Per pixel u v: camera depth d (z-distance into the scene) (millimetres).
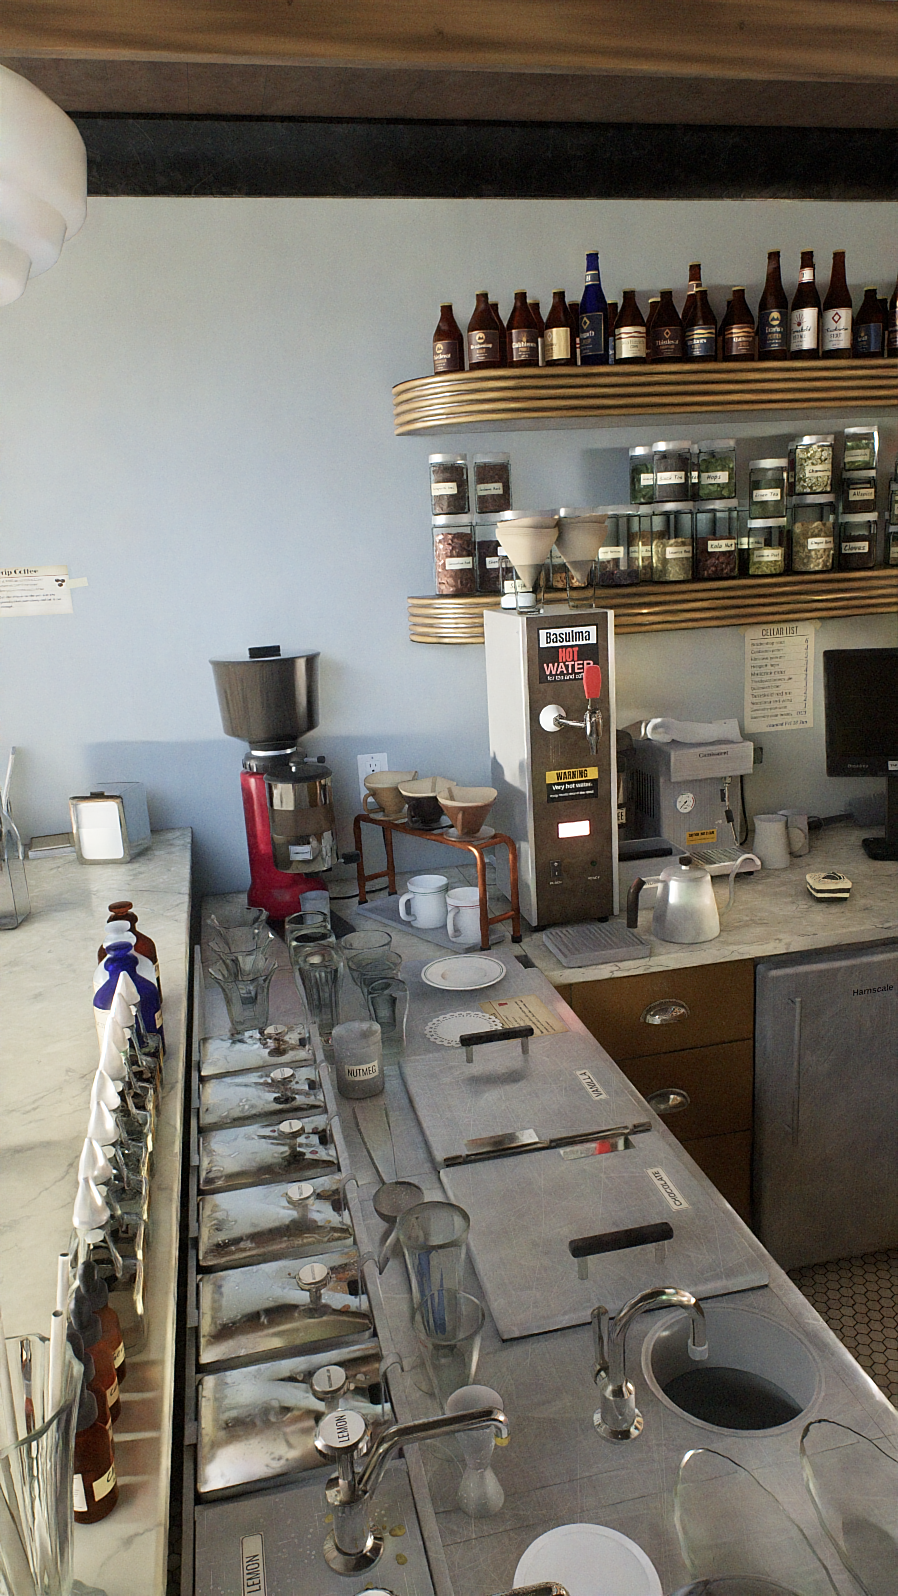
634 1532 833
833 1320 2143
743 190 2394
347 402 2337
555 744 2060
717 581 2357
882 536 2685
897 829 2545
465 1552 825
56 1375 553
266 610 2400
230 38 1770
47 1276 940
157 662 2375
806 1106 2146
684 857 2072
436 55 1842
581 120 2162
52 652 2323
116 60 1784
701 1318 919
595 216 2361
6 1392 605
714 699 2687
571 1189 1239
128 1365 831
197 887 2510
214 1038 1513
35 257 1180
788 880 2381
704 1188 1260
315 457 2349
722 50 1941
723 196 2393
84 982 1590
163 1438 761
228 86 1909
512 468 2447
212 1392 875
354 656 2467
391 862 2399
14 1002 1533
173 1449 1926
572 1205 1210
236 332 2257
